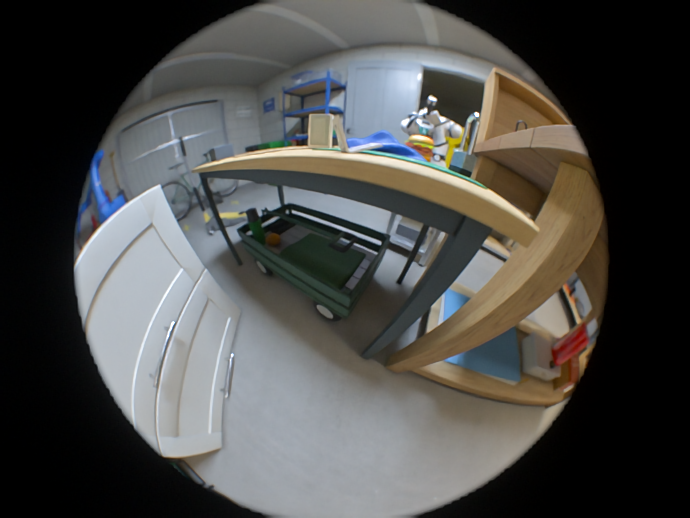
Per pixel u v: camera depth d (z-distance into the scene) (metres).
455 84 1.036
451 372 0.382
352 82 1.104
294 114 1.646
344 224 0.869
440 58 0.512
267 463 0.198
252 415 0.357
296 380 0.513
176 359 0.236
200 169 0.370
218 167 0.274
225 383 0.430
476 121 0.119
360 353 0.628
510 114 0.167
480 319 0.175
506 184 0.332
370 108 1.298
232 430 0.274
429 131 0.487
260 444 0.263
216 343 0.468
